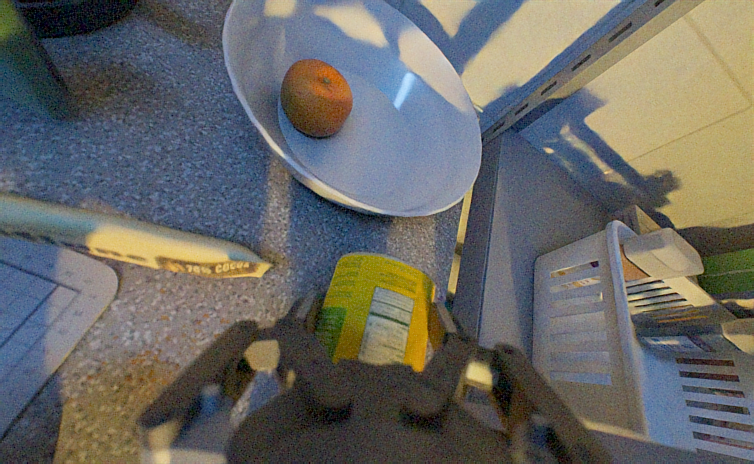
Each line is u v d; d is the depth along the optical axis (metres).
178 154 0.209
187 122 0.220
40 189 0.167
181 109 0.221
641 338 0.376
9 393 0.135
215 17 0.264
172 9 0.246
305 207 0.243
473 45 0.368
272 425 0.081
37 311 0.148
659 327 0.363
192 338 0.177
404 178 0.298
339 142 0.275
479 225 0.342
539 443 0.090
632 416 0.191
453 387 0.096
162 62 0.226
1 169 0.162
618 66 0.339
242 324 0.127
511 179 0.377
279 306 0.207
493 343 0.267
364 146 0.288
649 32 0.296
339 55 0.301
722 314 0.337
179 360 0.170
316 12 0.270
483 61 0.380
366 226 0.265
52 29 0.192
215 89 0.240
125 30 0.221
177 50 0.236
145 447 0.077
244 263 0.170
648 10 0.271
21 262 0.151
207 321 0.183
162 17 0.239
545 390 0.105
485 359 0.129
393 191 0.282
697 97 0.340
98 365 0.154
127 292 0.169
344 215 0.258
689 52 0.310
